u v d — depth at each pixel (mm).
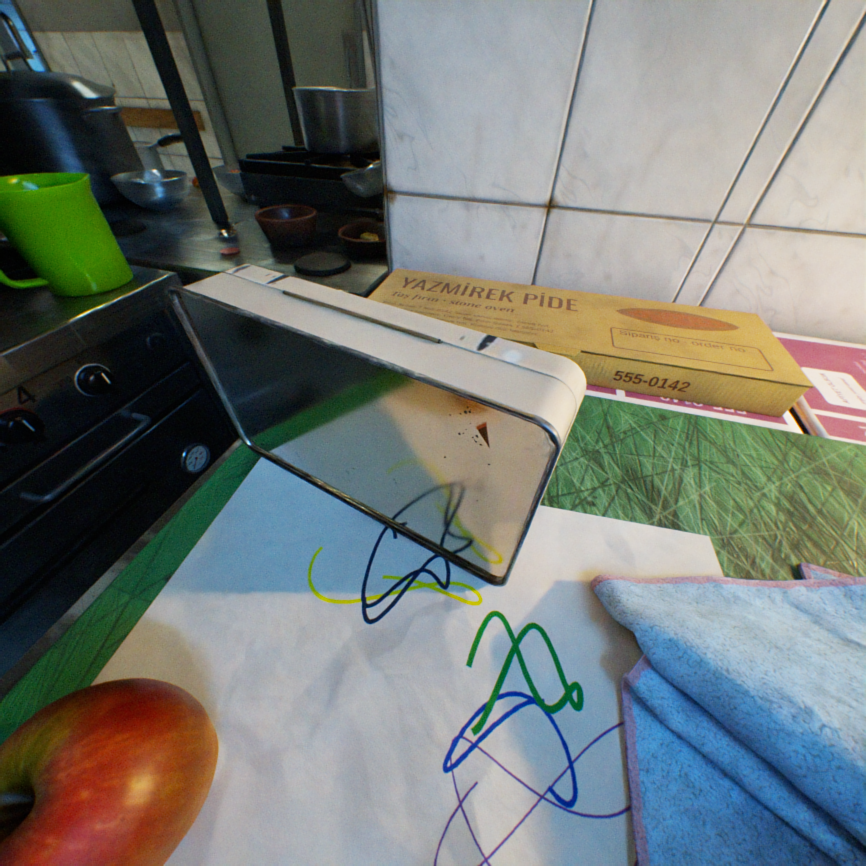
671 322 374
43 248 488
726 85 329
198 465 781
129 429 624
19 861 84
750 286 425
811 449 271
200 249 699
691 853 124
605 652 172
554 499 234
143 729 106
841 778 117
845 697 137
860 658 155
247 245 720
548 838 129
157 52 638
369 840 128
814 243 383
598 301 407
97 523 553
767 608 181
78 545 531
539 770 142
